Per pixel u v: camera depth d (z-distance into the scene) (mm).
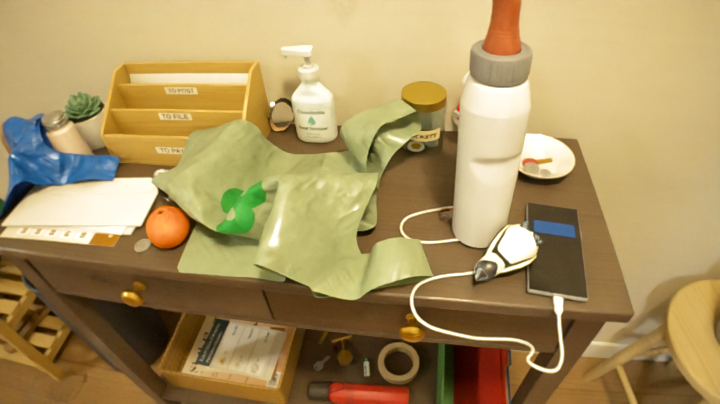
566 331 550
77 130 686
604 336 1157
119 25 696
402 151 704
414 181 650
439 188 637
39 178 653
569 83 655
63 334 1284
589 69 633
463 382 990
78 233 604
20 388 1232
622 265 937
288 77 727
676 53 588
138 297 606
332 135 721
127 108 736
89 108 709
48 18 701
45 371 1203
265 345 1124
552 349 586
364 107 748
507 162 461
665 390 1139
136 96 714
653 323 1082
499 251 500
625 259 921
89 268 623
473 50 405
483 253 546
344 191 526
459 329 580
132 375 952
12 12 699
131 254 573
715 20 542
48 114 650
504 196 490
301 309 604
